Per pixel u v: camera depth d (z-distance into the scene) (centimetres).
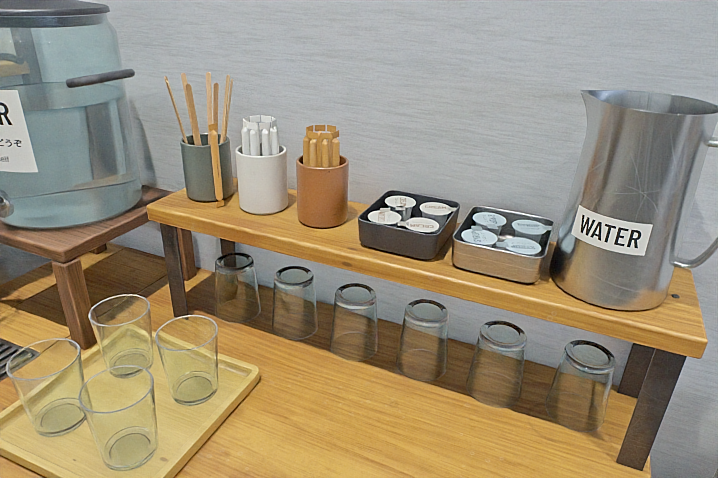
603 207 43.7
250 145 59.0
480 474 50.3
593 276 45.9
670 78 48.0
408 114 59.5
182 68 69.7
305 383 60.7
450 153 59.3
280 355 65.0
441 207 58.2
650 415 48.4
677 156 40.3
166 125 74.8
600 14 48.3
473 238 51.5
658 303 46.5
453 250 51.2
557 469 51.1
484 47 53.4
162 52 70.0
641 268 44.2
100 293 76.0
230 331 69.0
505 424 56.1
